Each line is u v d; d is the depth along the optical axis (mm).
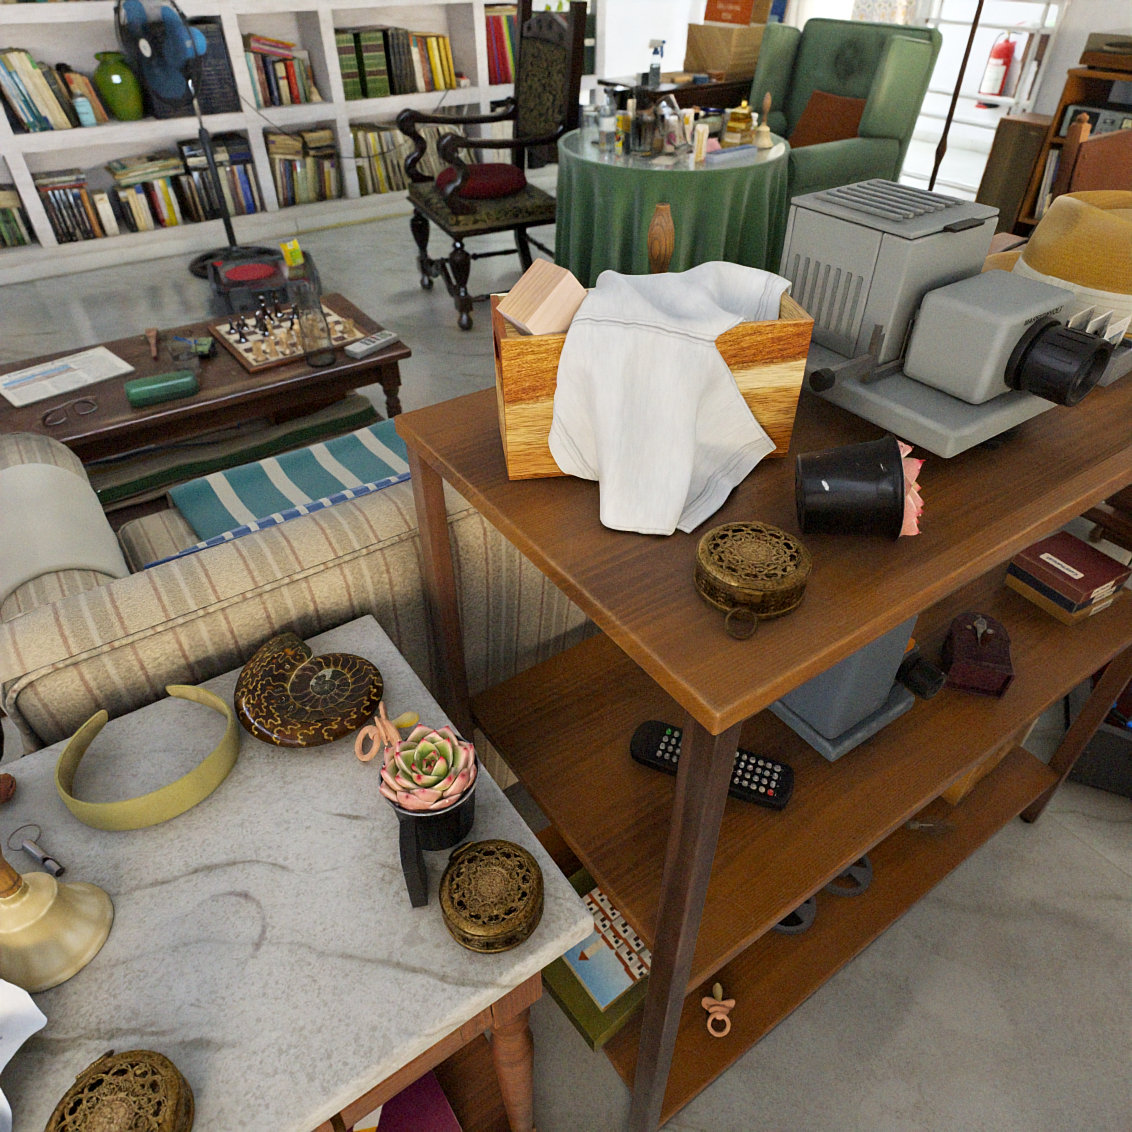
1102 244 865
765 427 666
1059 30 4037
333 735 707
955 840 1315
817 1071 1194
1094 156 1943
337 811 669
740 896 820
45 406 1945
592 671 1066
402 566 867
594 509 630
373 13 4345
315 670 764
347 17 4285
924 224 648
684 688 485
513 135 3503
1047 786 1399
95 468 2081
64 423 1879
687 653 506
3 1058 496
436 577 849
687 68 3929
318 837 650
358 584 845
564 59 2987
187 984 561
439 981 562
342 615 856
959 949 1336
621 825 884
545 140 3058
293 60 4031
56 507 1197
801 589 527
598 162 2604
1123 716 1505
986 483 659
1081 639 1114
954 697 1030
